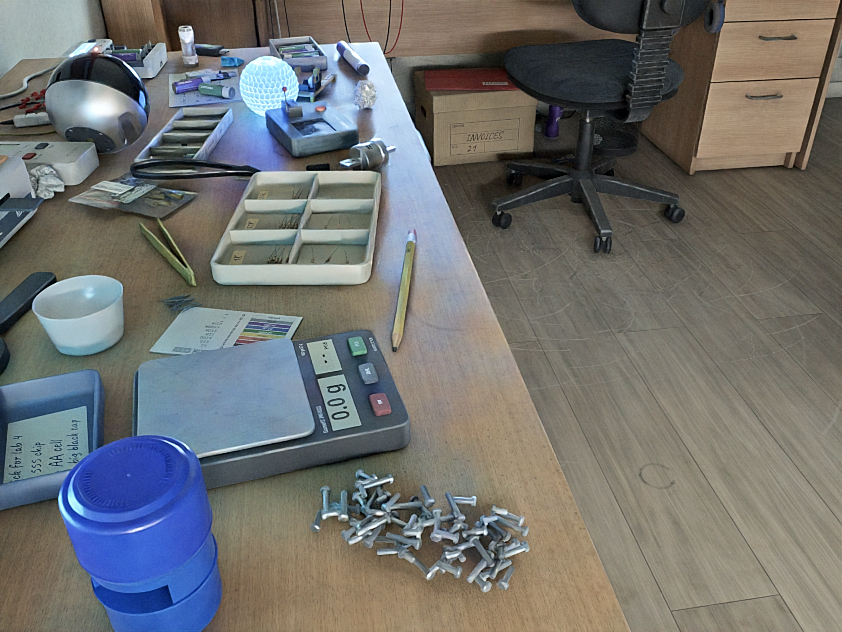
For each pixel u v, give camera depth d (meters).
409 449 0.435
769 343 1.837
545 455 0.430
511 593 0.353
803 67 2.519
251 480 0.415
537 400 1.662
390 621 0.341
